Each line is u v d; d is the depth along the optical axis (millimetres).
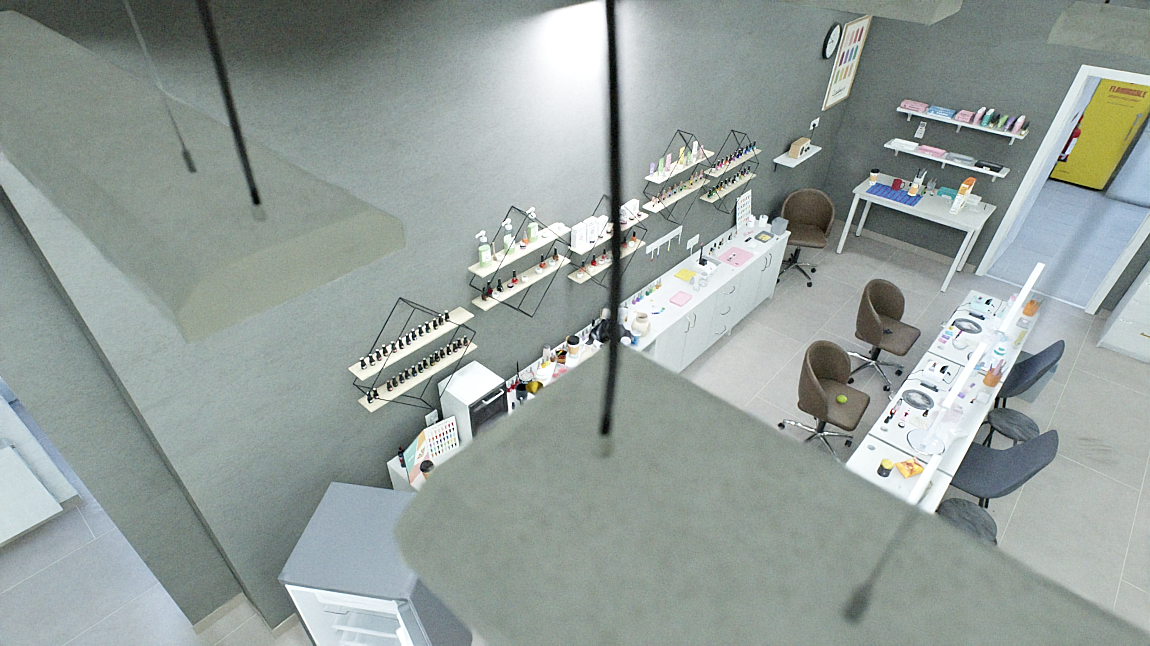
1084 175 8159
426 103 2724
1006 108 5749
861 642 315
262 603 3324
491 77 2929
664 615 325
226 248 609
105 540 4001
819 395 4141
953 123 6088
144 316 2232
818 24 5297
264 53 2149
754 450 413
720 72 4448
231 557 3025
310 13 2204
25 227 1923
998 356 4298
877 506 380
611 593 334
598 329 4499
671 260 5172
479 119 2985
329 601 2632
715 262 5291
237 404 2676
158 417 2437
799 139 5888
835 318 5946
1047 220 7540
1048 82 5463
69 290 2024
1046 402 5079
